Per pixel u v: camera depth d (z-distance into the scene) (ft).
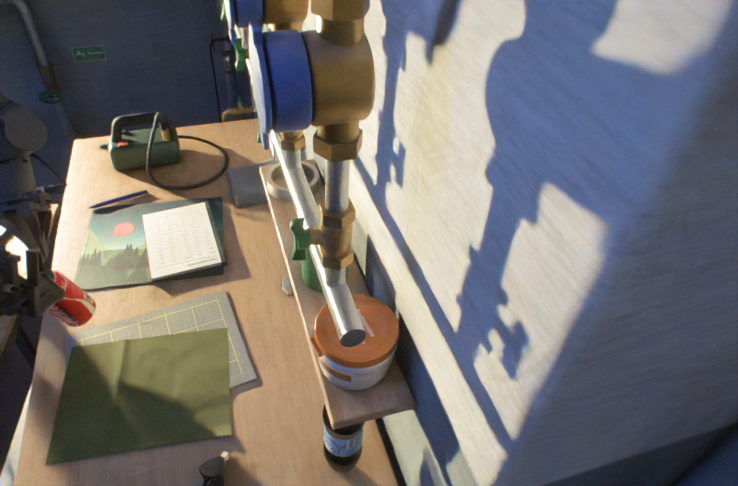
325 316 2.169
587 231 0.975
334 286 1.836
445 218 1.597
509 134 1.177
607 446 1.609
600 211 0.934
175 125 7.704
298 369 3.010
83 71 6.840
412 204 1.849
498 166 1.246
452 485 1.928
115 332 3.144
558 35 0.964
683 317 1.155
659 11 0.747
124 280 3.462
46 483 2.486
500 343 1.386
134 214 3.962
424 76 1.569
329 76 1.232
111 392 2.840
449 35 1.373
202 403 2.819
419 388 2.128
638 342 1.170
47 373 2.929
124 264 3.571
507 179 1.217
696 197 0.866
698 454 2.010
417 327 2.025
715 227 0.945
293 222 1.629
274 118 1.273
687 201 0.865
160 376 2.929
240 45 2.685
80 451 2.601
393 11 1.717
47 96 6.386
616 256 0.933
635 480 1.995
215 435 2.682
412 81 1.664
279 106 1.226
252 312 3.309
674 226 0.903
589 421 1.419
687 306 1.124
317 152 1.470
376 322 2.154
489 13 1.172
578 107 0.945
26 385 6.071
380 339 2.091
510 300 1.296
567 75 0.960
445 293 1.695
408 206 1.892
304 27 3.099
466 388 1.655
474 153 1.353
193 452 2.626
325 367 2.132
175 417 2.755
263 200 4.112
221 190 4.227
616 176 0.883
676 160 0.793
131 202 4.078
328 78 1.232
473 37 1.259
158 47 6.917
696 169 0.815
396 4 1.683
